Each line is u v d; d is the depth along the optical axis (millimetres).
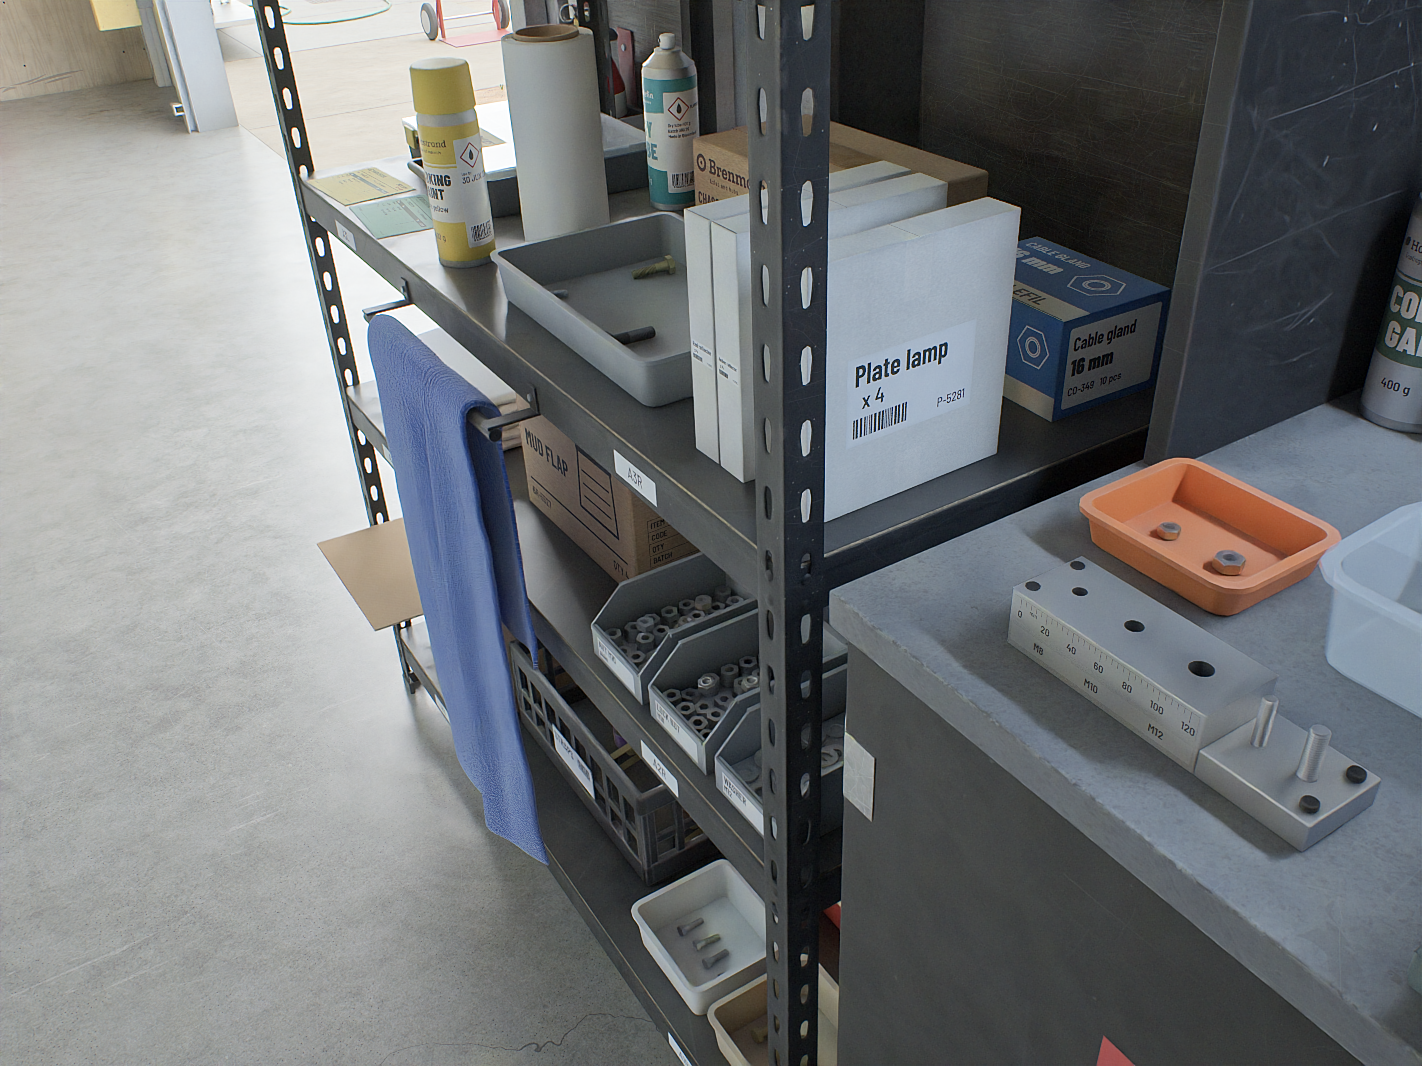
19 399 3284
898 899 863
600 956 1702
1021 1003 767
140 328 3666
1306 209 837
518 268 1296
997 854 736
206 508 2766
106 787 2021
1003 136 1371
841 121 1601
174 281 3989
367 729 2117
